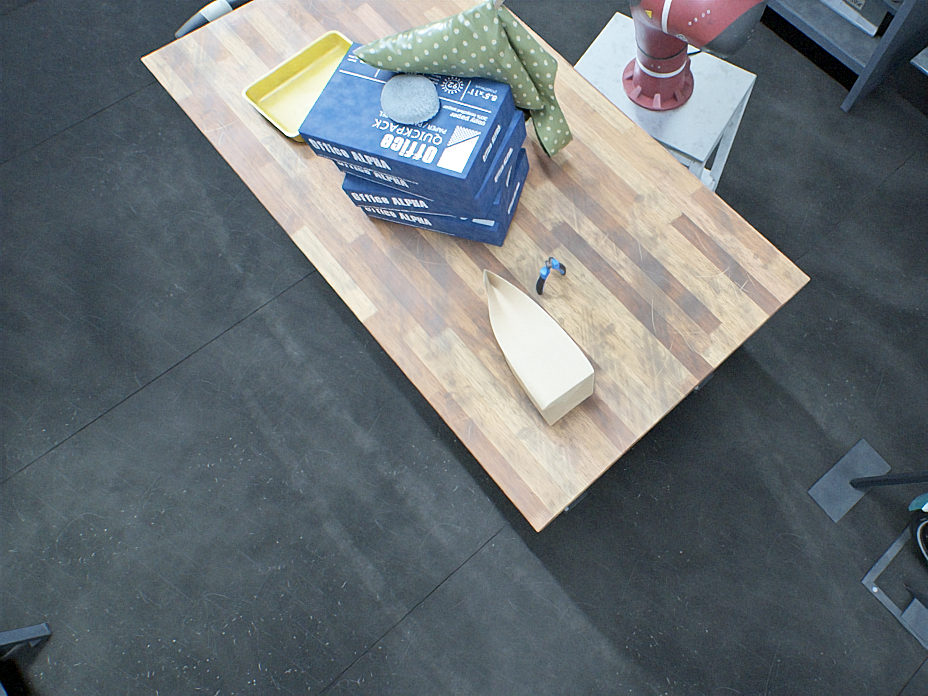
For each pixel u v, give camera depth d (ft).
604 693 5.025
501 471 2.975
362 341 6.052
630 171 3.650
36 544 5.260
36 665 4.934
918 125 7.347
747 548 5.488
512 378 3.149
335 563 5.302
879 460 5.791
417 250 3.397
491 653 5.098
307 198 3.489
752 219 6.761
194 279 6.221
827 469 5.779
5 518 5.325
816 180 6.989
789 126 7.258
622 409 3.114
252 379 5.866
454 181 2.708
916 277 6.580
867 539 5.559
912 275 6.587
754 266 3.449
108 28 7.367
